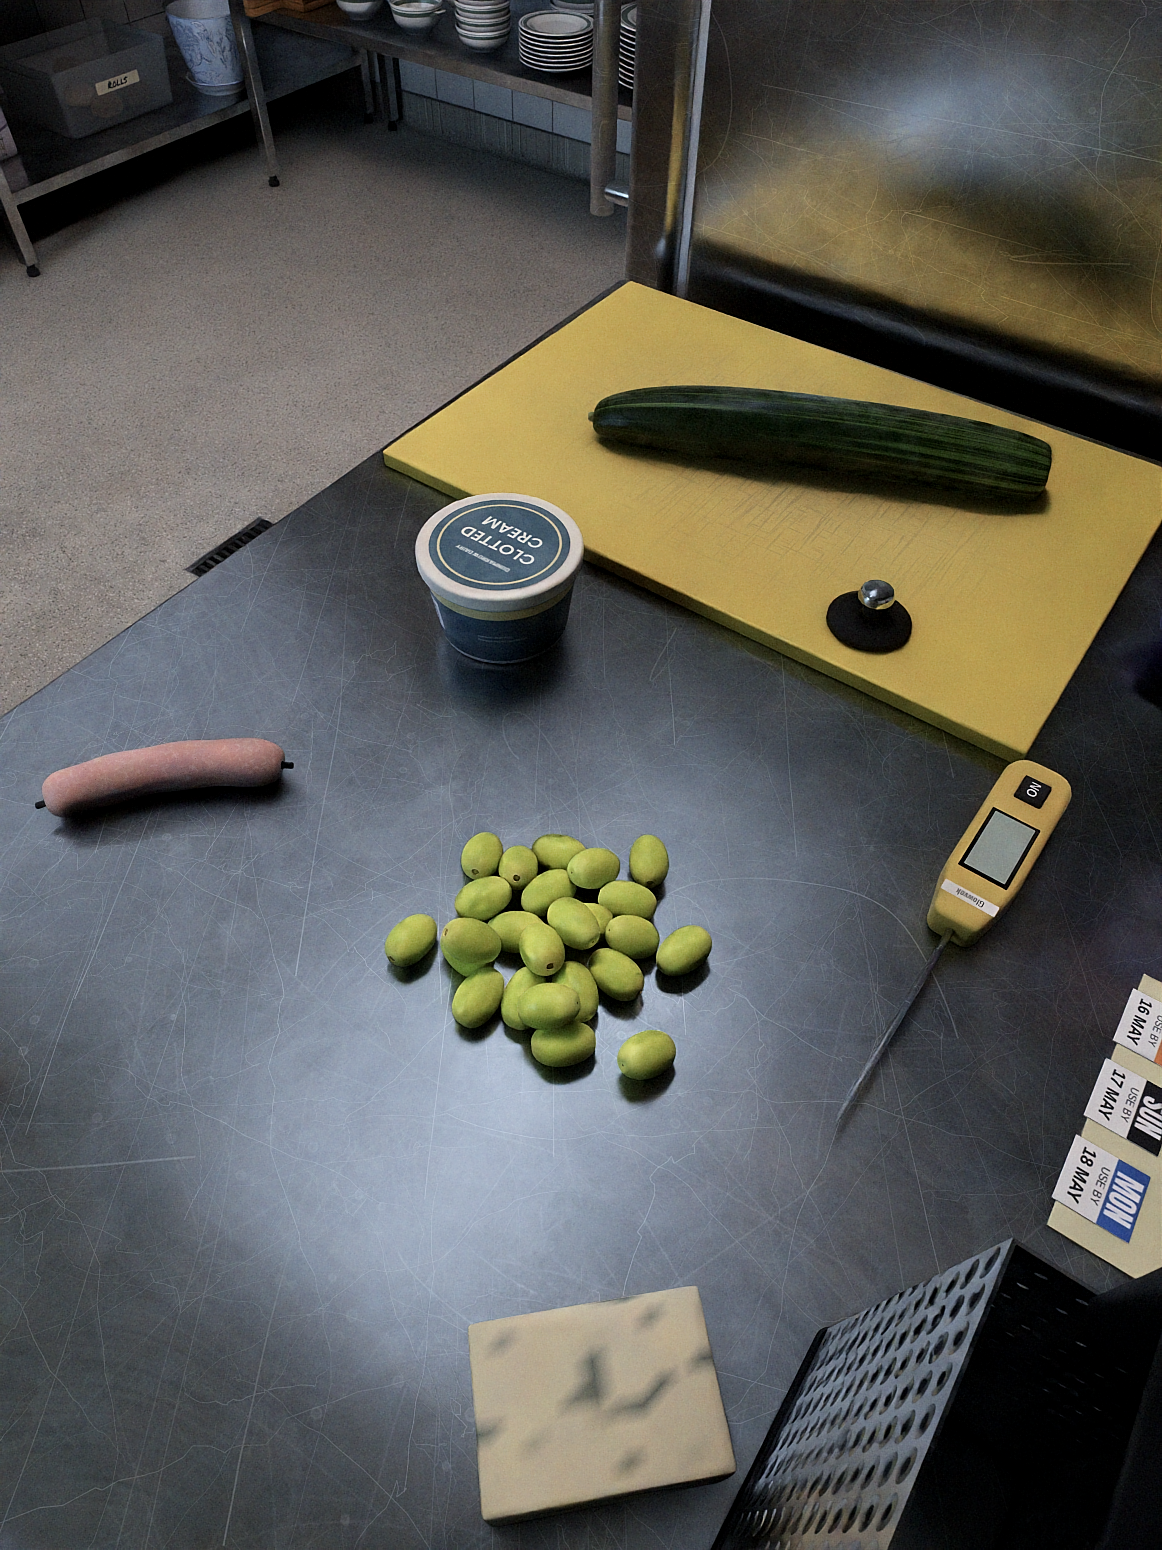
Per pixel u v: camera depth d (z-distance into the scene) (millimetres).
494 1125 420
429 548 559
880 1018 452
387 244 2856
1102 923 484
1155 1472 156
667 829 514
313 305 2640
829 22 688
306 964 465
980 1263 233
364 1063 436
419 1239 393
